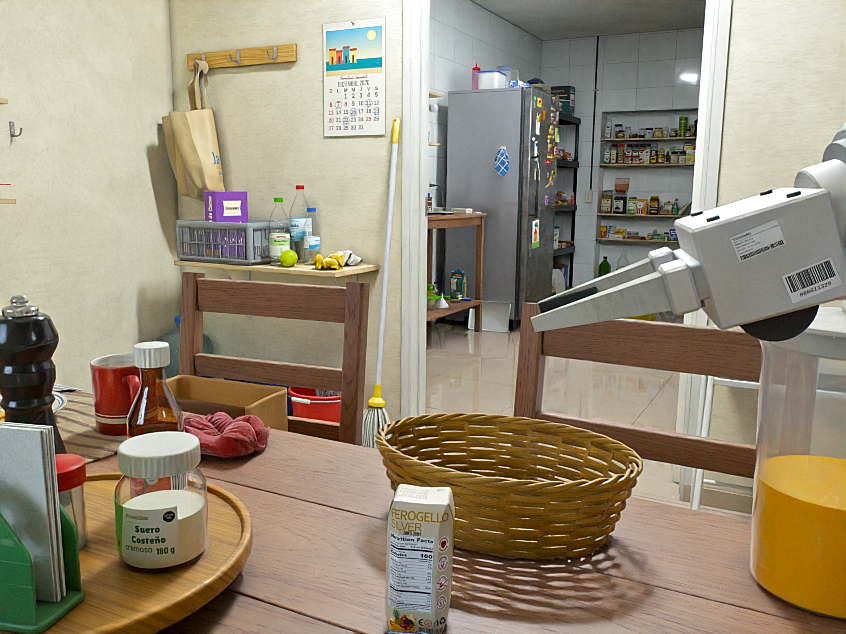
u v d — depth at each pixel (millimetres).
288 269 2867
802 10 2235
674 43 7138
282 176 3207
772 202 330
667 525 720
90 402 1094
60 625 492
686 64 7116
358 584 606
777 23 2270
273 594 590
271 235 2949
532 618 561
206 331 3546
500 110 5499
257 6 3138
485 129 5575
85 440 936
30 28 2790
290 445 932
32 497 495
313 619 556
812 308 340
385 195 2987
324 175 3108
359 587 602
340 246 3123
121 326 3283
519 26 7044
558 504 621
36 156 2857
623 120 7643
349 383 1335
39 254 2904
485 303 5777
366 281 3089
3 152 2740
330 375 1357
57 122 2922
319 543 675
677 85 7180
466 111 5623
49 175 2912
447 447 800
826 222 315
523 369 1104
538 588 603
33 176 2853
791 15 2250
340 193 3084
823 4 2208
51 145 2908
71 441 932
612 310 344
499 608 573
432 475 652
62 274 3001
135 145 3264
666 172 7525
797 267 321
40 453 488
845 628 552
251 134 3251
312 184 3142
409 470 668
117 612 508
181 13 3331
